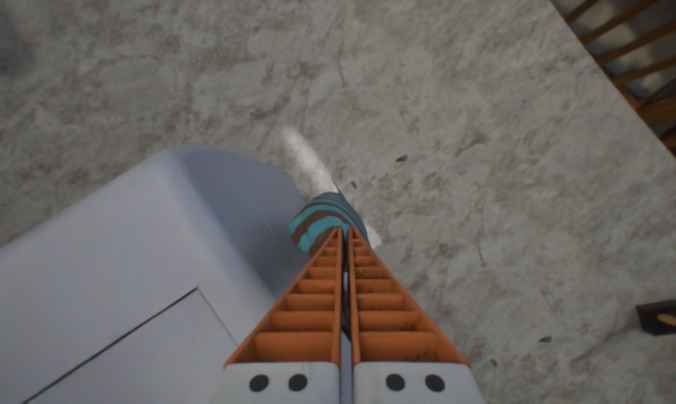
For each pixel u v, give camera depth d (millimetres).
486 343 656
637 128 633
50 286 209
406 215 648
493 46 630
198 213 219
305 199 650
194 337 212
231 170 324
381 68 636
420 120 639
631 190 638
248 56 640
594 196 639
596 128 634
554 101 633
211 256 215
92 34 644
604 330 651
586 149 636
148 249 211
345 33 634
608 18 951
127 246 210
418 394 74
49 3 644
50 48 647
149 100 648
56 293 209
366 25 633
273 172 517
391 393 74
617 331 650
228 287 215
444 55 633
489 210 644
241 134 647
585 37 944
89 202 215
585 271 646
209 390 212
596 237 643
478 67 632
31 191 660
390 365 81
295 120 644
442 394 74
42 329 210
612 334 651
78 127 653
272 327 103
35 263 209
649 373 652
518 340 655
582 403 658
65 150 655
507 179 641
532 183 640
